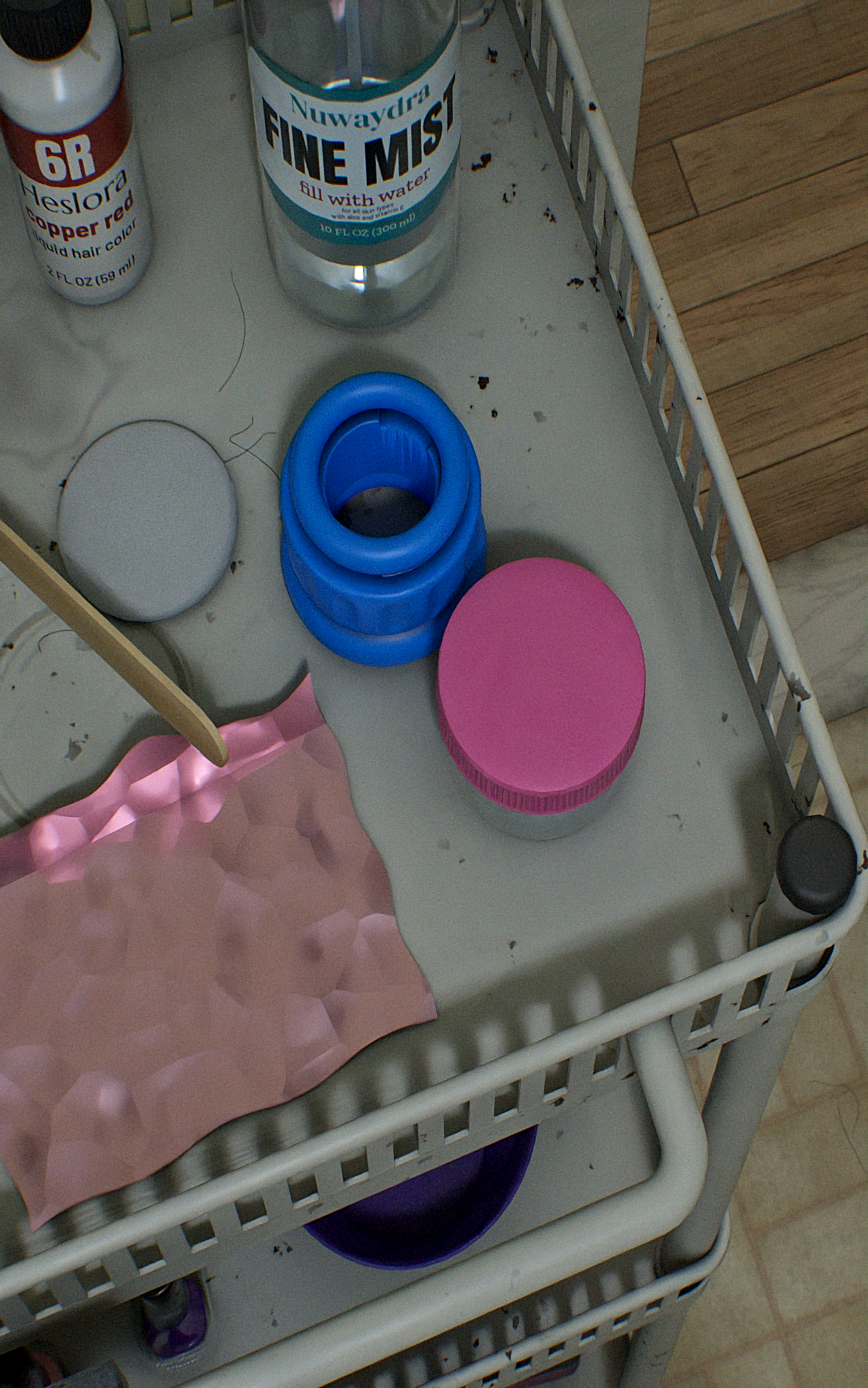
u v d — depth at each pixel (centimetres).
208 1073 57.7
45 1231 56.5
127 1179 56.8
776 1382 130.5
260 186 66.9
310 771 60.6
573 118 64.4
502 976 58.9
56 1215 56.6
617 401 64.6
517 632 58.2
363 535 63.1
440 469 59.4
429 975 58.8
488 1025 58.4
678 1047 54.2
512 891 59.6
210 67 68.3
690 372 59.4
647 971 59.0
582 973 58.9
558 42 63.1
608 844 60.1
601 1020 53.5
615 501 63.6
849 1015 138.0
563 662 57.9
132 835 59.8
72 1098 57.5
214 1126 57.3
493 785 57.2
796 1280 132.5
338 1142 52.4
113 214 62.3
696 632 62.2
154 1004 58.3
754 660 145.3
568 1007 58.6
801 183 158.2
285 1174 52.3
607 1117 89.7
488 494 63.6
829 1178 134.6
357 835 59.9
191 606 62.0
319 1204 56.1
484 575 62.7
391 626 59.9
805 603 146.8
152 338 65.1
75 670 61.6
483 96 68.1
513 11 68.3
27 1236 56.4
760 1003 57.3
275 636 62.0
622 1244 52.6
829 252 156.3
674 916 59.5
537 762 57.0
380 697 61.4
